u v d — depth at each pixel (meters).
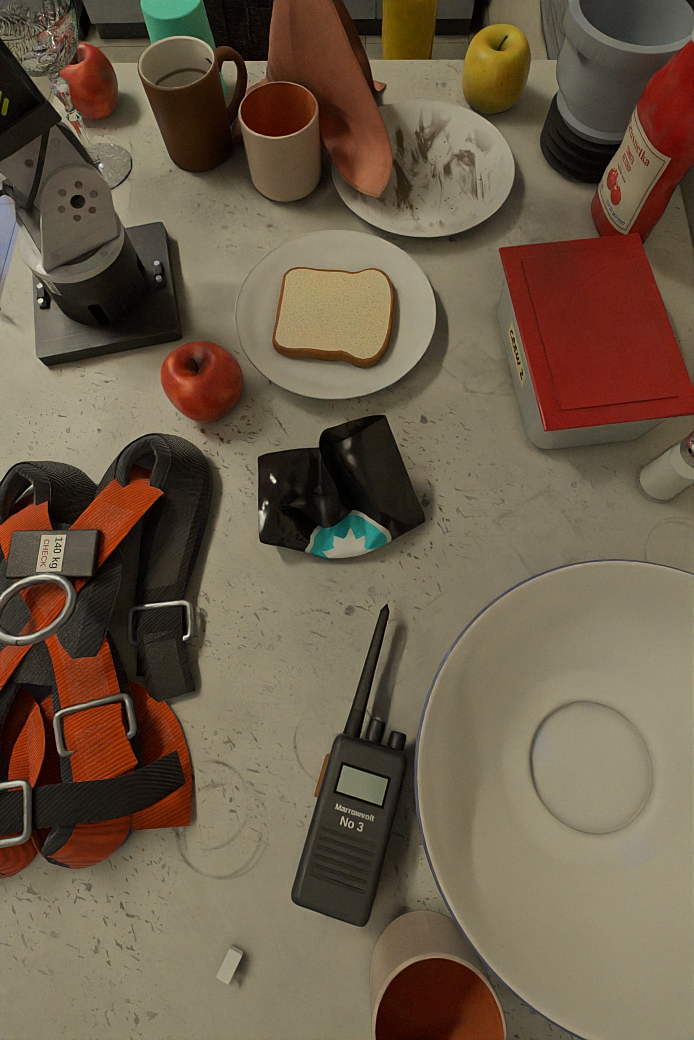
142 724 0.446
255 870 0.419
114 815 0.386
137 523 0.504
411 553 0.490
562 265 0.496
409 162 0.618
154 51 0.560
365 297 0.549
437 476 0.511
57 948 0.406
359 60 0.593
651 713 0.428
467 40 1.744
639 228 0.548
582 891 0.385
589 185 0.610
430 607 0.475
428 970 0.395
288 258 0.572
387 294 0.549
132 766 0.413
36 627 0.434
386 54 1.398
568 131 0.580
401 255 0.564
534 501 0.502
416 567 0.486
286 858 0.421
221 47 0.566
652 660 0.425
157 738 0.443
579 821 0.416
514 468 0.512
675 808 0.407
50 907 0.414
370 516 0.464
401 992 0.391
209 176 0.626
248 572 0.488
